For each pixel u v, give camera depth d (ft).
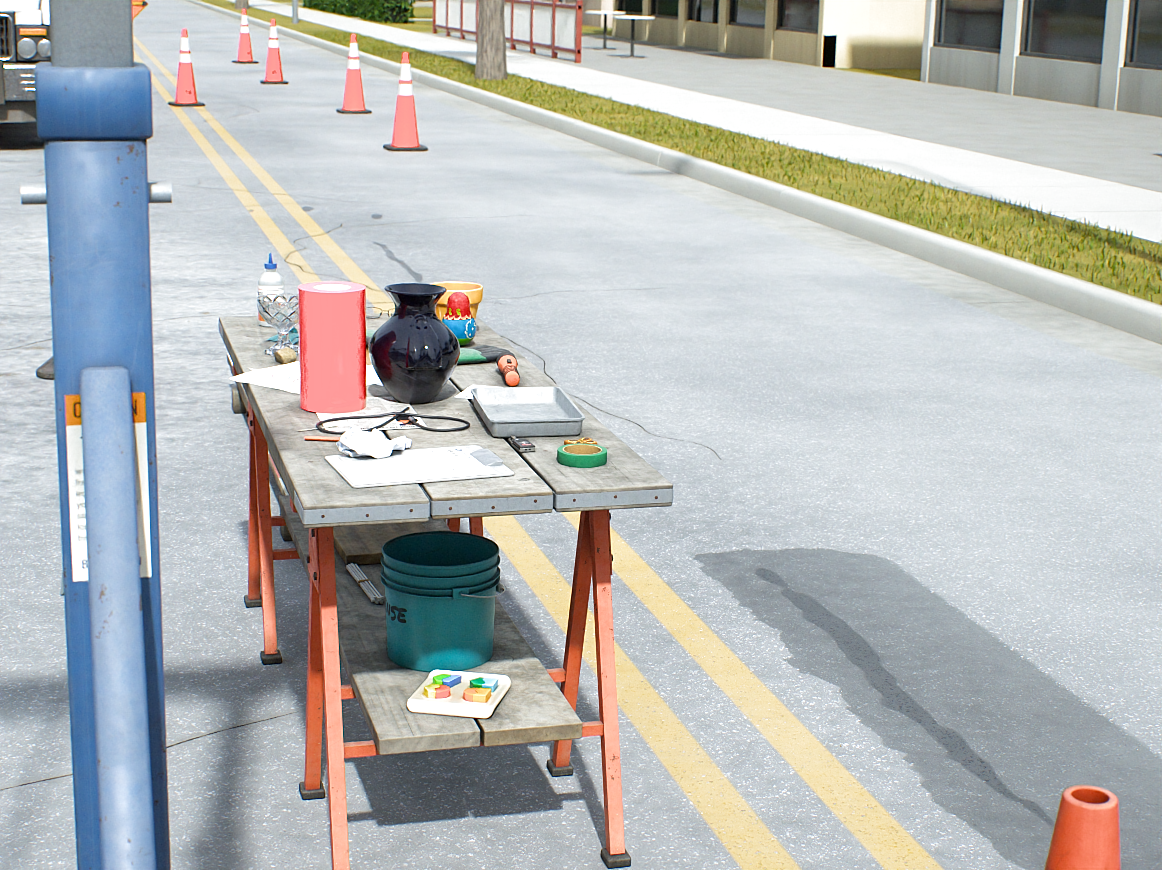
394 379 13.166
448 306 15.275
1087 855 6.260
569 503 11.285
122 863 5.748
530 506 11.220
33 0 55.613
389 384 13.236
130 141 6.088
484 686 12.223
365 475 11.409
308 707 12.632
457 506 11.096
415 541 13.171
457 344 13.304
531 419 12.423
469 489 11.222
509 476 11.529
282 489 19.199
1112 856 6.282
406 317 13.168
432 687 12.129
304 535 15.624
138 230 6.162
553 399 13.408
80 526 6.343
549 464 11.817
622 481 11.466
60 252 6.112
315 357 12.920
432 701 12.000
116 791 5.805
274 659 15.464
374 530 15.477
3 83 53.917
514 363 14.278
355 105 71.954
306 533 15.680
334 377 12.938
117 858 5.749
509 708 12.089
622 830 12.158
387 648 12.949
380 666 12.756
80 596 6.402
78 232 6.112
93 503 6.045
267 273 15.968
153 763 6.615
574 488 11.289
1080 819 6.257
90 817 6.601
